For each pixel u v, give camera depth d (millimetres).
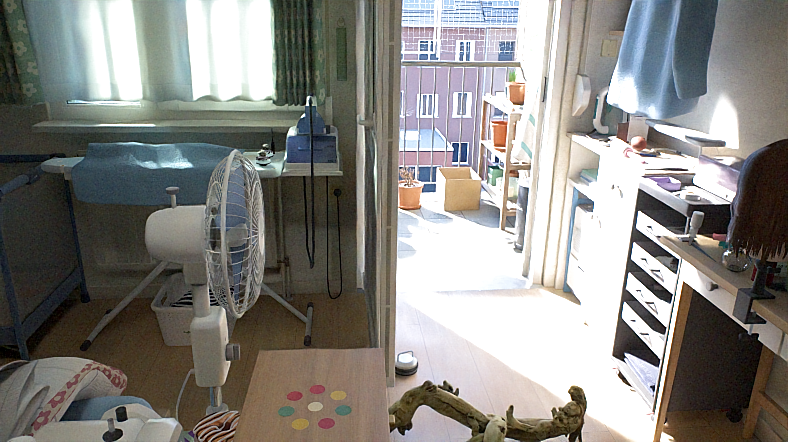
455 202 4459
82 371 1350
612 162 2503
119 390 1570
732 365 2094
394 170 2046
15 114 2726
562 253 3177
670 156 2501
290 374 900
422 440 2087
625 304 2337
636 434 2135
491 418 2033
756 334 1515
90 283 3027
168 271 3043
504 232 4061
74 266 2893
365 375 900
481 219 4305
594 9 2805
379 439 767
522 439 2043
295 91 2660
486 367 2520
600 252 2630
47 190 2620
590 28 2833
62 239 2786
